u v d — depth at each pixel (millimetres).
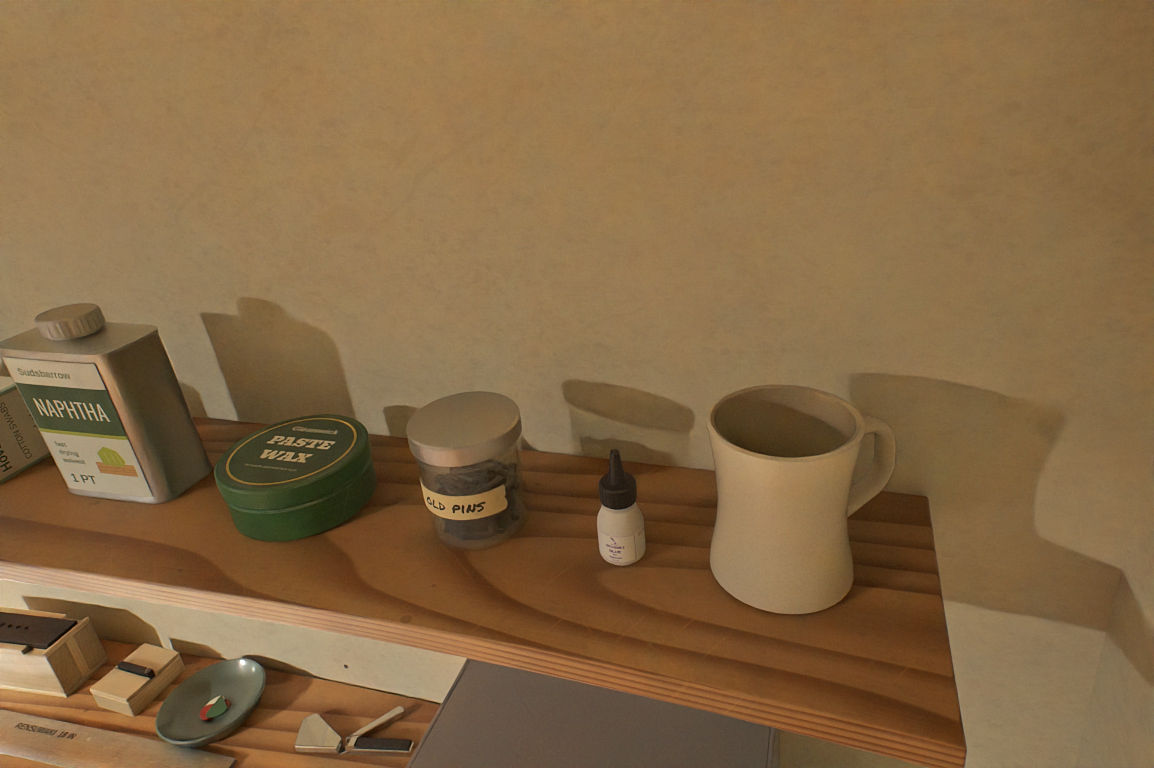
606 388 578
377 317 618
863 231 466
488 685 660
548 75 484
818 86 438
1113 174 417
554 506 555
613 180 501
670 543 506
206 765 794
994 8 400
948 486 525
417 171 545
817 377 518
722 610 450
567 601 467
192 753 808
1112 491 493
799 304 499
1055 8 393
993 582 548
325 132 555
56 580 559
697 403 558
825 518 418
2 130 651
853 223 465
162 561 546
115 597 933
